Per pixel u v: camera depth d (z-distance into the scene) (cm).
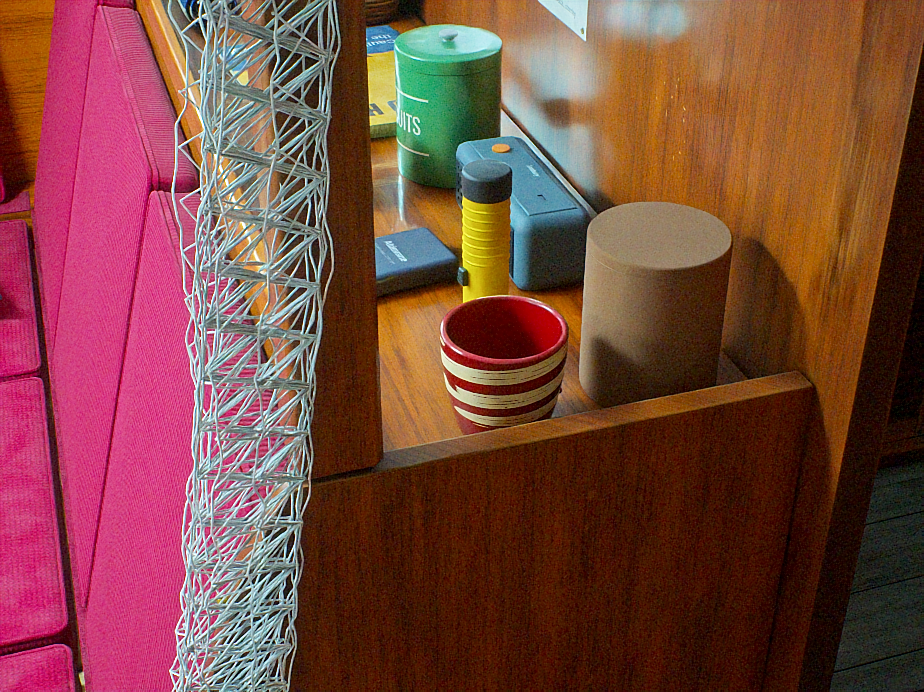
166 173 134.6
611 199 117.1
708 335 90.5
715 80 95.0
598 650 95.6
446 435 91.3
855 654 215.0
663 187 106.4
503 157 114.0
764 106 89.0
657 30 102.6
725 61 93.1
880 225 78.5
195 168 137.6
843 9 78.4
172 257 118.8
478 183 89.2
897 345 83.3
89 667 151.3
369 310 74.2
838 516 90.1
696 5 95.8
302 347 70.8
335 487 80.0
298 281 67.9
